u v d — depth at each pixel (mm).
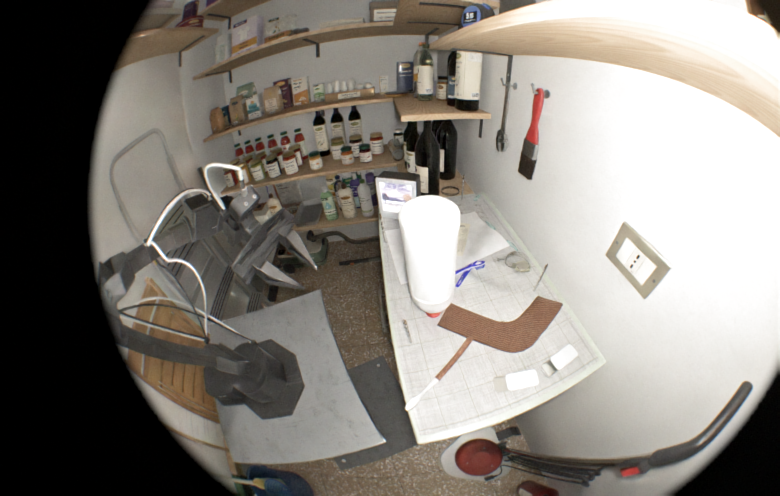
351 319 1198
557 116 431
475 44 383
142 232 229
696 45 53
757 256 75
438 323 416
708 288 149
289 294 1255
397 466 499
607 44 158
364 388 840
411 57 1195
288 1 702
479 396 293
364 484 363
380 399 804
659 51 104
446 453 563
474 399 289
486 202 805
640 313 266
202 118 653
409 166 993
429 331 403
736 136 101
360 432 245
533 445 558
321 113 1203
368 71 1165
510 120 615
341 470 403
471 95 685
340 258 1612
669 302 213
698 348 137
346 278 1460
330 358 372
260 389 209
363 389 835
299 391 279
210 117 696
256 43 702
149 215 285
